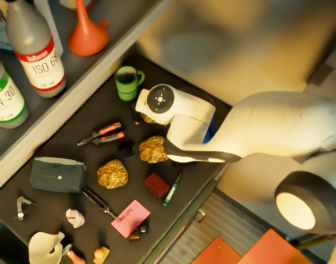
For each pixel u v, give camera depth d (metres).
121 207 1.023
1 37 0.685
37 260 0.959
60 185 1.031
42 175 1.046
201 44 1.001
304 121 0.416
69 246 0.943
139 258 0.959
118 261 0.963
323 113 0.409
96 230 1.006
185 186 1.022
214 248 1.694
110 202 1.034
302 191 0.406
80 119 1.163
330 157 0.415
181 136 0.716
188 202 1.011
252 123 0.489
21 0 0.495
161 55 1.178
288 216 0.442
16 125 0.652
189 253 1.715
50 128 1.144
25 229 1.036
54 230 1.023
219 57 0.992
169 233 1.018
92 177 1.074
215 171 1.037
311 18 0.714
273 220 1.587
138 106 0.844
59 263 0.983
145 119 1.110
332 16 0.682
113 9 0.751
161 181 0.984
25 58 0.566
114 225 1.002
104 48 0.711
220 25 0.896
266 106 0.469
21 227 1.040
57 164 1.048
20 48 0.544
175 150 0.723
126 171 1.047
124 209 1.020
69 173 1.034
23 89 0.698
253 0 0.774
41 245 1.005
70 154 1.116
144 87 1.179
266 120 0.464
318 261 1.596
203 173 1.031
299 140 0.428
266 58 0.877
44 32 0.538
